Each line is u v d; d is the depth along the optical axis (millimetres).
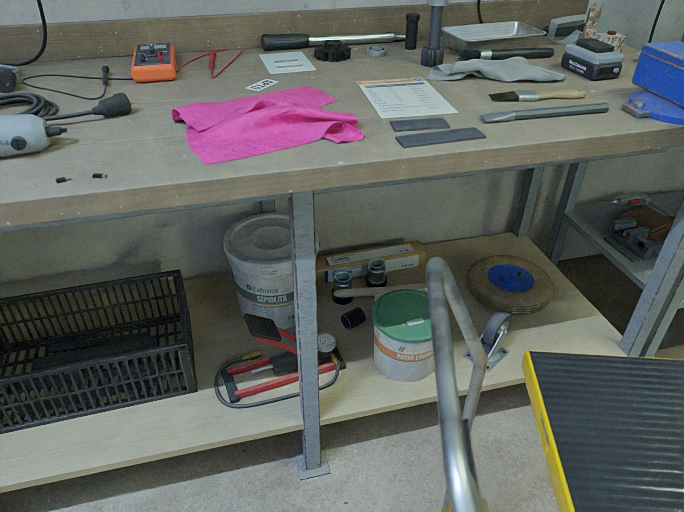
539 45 1386
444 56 1303
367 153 863
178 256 1695
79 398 1255
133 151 865
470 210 1882
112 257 1639
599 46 1144
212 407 1312
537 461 1420
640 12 1605
